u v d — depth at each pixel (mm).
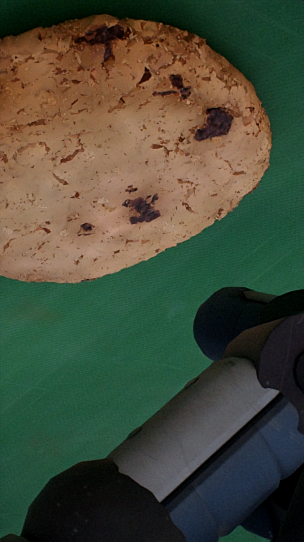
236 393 136
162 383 375
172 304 338
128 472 132
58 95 238
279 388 137
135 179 262
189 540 132
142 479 131
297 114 282
